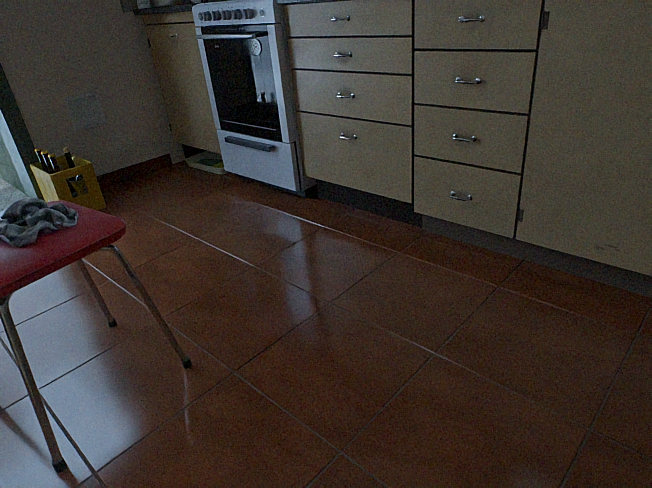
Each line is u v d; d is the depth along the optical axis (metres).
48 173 2.144
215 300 1.537
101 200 2.322
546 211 1.390
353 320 1.381
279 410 1.108
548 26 1.187
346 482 0.933
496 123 1.385
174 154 2.877
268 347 1.313
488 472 0.924
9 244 0.962
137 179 2.689
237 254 1.798
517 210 1.457
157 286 1.647
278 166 2.132
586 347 1.199
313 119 1.910
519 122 1.337
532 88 1.279
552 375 1.127
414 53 1.476
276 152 2.099
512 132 1.363
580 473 0.905
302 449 1.009
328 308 1.443
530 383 1.112
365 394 1.127
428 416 1.055
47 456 1.053
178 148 2.886
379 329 1.334
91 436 1.092
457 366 1.181
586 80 1.178
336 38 1.662
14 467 1.035
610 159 1.214
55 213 1.004
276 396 1.148
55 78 2.295
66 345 1.400
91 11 2.331
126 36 2.484
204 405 1.144
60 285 1.714
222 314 1.465
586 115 1.211
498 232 1.532
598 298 1.367
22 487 0.989
